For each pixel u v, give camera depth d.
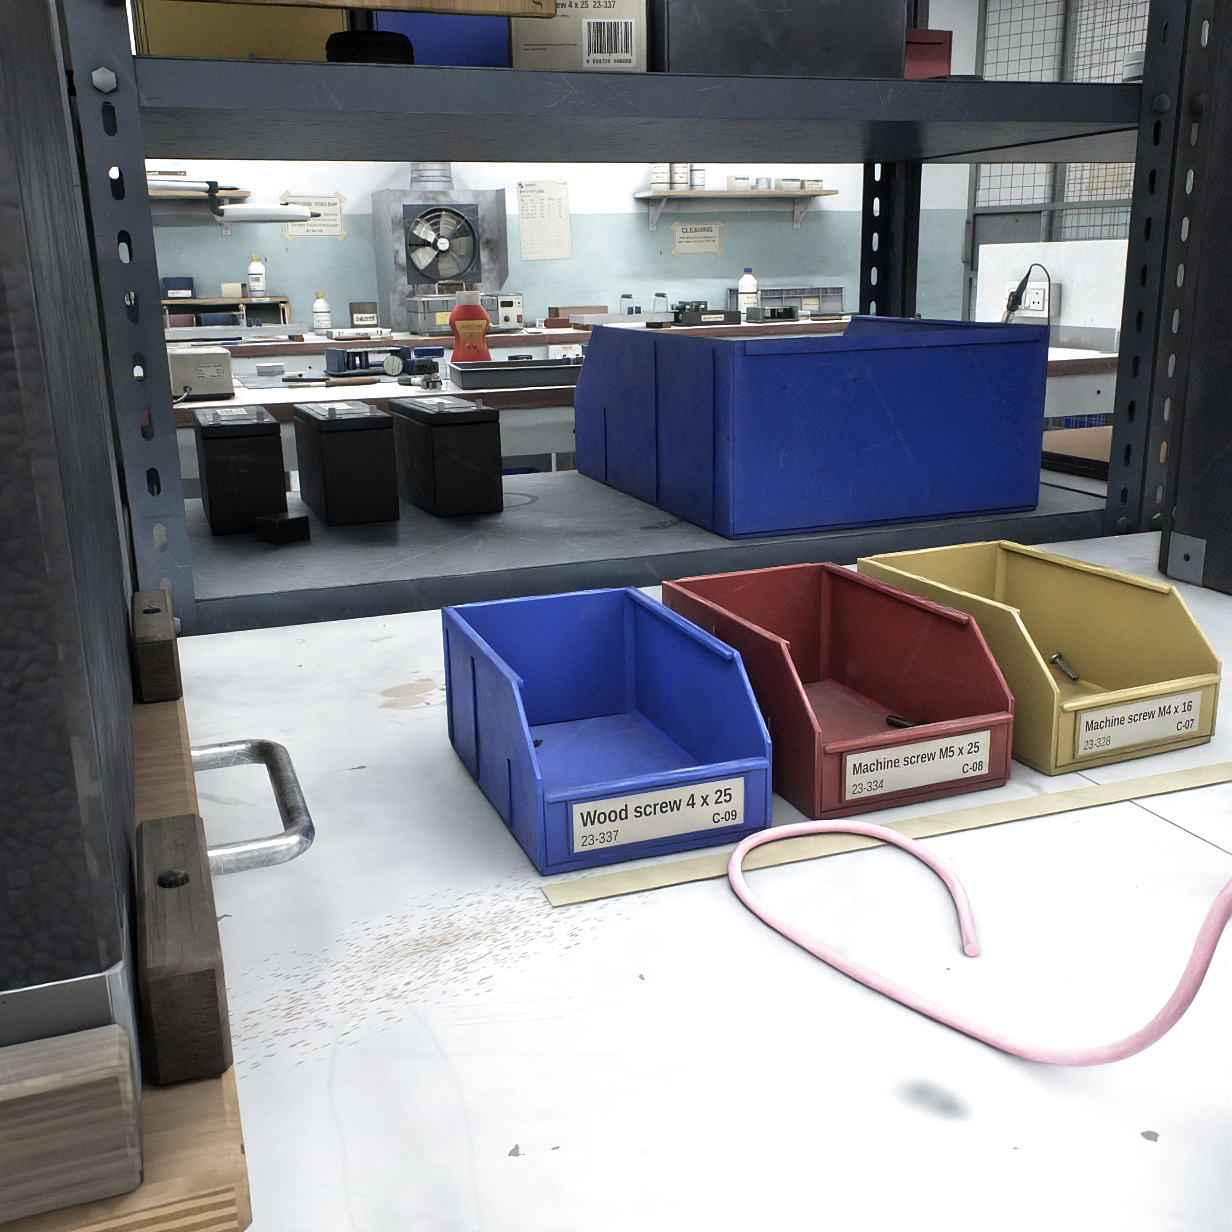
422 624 0.913
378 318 5.077
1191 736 0.656
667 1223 0.342
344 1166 0.366
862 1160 0.364
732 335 4.795
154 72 0.827
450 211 5.022
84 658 0.264
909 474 1.108
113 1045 0.264
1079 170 5.411
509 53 1.002
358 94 0.870
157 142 1.076
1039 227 5.575
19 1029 0.269
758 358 1.034
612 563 1.015
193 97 0.837
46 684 0.254
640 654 0.690
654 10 1.005
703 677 0.612
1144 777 0.620
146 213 0.842
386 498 1.172
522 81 0.904
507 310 4.598
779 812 0.592
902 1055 0.411
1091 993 0.444
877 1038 0.420
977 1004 0.438
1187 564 0.975
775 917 0.487
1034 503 1.159
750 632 0.613
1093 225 5.761
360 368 2.969
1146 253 1.112
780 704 0.594
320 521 1.183
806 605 0.741
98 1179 0.262
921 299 5.871
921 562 0.765
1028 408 1.133
